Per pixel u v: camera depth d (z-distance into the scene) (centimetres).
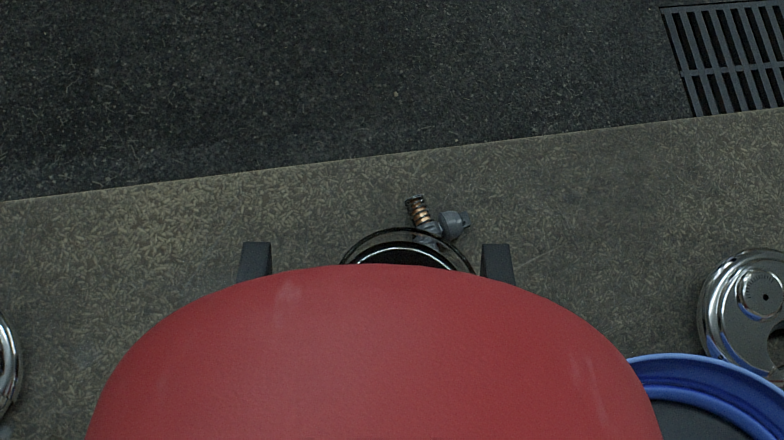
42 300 46.8
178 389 12.8
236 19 151.0
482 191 54.9
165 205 50.1
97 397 46.0
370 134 150.4
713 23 173.8
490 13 162.9
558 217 55.5
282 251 50.9
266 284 14.4
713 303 54.0
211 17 150.0
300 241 51.3
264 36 151.2
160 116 142.7
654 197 57.5
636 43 168.2
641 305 55.1
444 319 13.7
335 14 155.6
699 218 57.8
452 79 157.1
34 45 141.1
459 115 155.3
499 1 164.1
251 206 51.3
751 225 58.6
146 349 14.0
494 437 12.1
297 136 147.3
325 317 13.5
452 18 160.7
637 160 58.0
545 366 13.6
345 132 149.5
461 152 55.4
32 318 46.4
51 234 48.0
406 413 12.1
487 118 156.4
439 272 14.9
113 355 46.9
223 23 150.2
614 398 14.0
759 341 54.0
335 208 52.4
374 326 13.4
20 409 44.8
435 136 153.1
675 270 56.3
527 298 15.0
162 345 13.8
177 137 142.4
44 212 48.3
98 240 48.5
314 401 12.2
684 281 56.2
